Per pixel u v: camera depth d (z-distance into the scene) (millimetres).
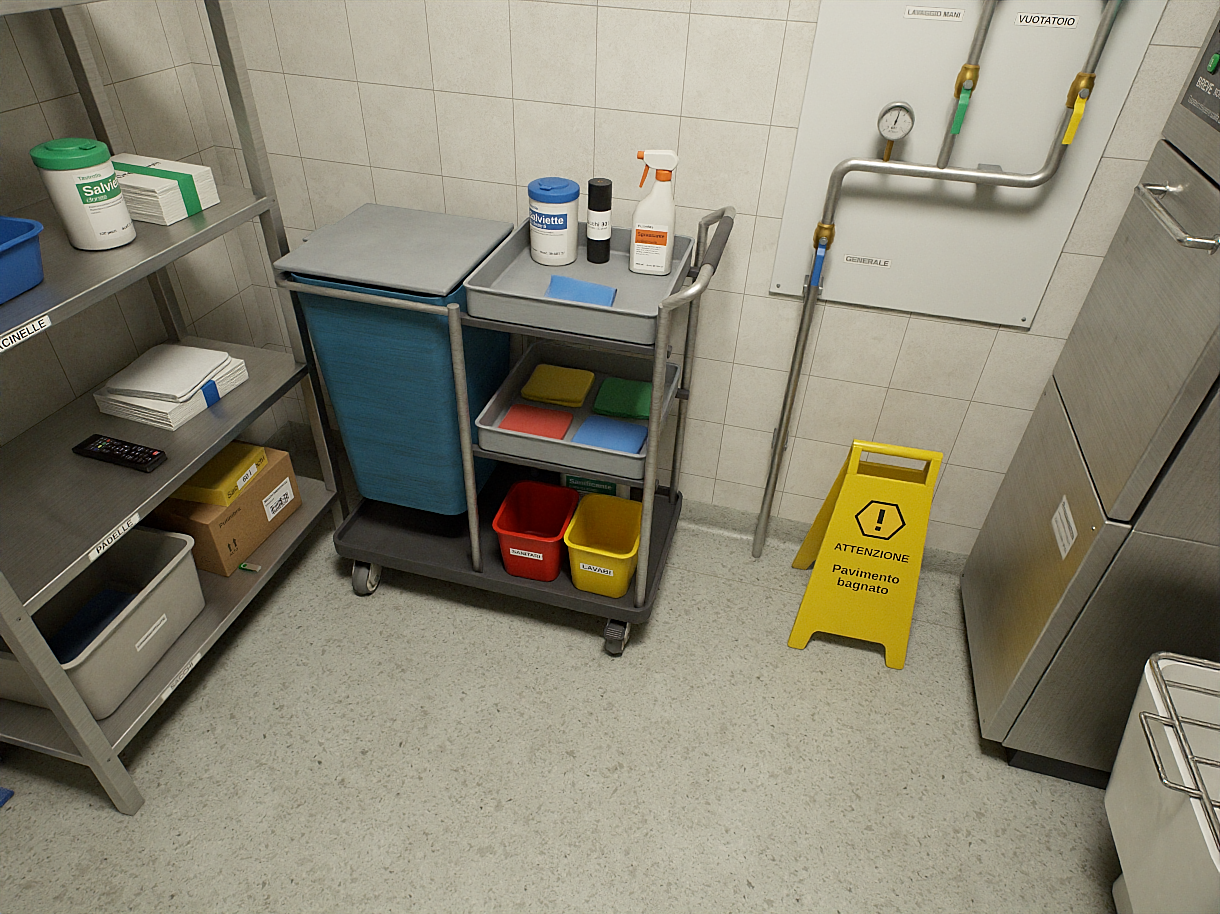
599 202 1705
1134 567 1391
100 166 1370
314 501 2161
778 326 1966
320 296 1643
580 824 1663
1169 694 1247
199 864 1576
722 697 1929
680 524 2427
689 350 1959
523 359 1983
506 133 1860
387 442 1870
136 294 1931
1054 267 1705
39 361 1715
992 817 1710
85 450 1602
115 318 1885
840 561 1932
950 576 2278
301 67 1899
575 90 1761
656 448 1615
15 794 1681
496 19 1718
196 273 2110
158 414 1682
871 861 1624
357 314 1646
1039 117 1551
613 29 1668
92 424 1709
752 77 1651
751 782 1753
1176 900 1147
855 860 1624
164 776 1721
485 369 1881
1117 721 1615
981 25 1429
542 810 1684
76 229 1400
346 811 1669
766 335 1989
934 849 1649
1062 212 1638
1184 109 1366
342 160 2015
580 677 1961
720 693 1938
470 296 1547
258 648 2001
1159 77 1476
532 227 1739
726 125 1720
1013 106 1551
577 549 1885
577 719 1865
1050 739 1696
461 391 1659
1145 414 1285
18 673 1532
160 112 1905
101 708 1582
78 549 1407
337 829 1638
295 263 1635
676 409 2194
